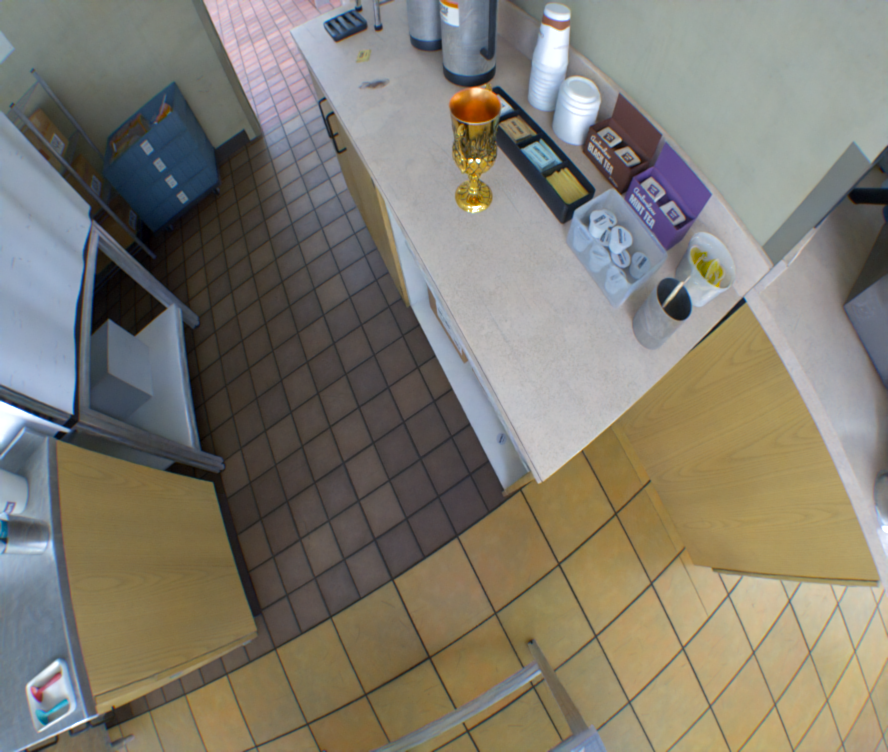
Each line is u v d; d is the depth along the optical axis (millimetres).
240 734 1080
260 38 2725
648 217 626
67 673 403
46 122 1033
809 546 628
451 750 1073
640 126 613
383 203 988
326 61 904
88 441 1261
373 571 1302
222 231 1885
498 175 705
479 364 583
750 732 956
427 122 770
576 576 1260
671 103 568
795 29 288
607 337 584
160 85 1474
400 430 1470
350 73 867
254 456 1458
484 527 1339
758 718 970
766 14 315
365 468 1428
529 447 535
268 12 2954
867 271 551
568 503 1348
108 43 1107
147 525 844
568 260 633
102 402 1124
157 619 717
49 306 657
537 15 756
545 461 527
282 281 1733
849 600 1052
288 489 1411
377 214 1113
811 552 624
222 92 1769
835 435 499
